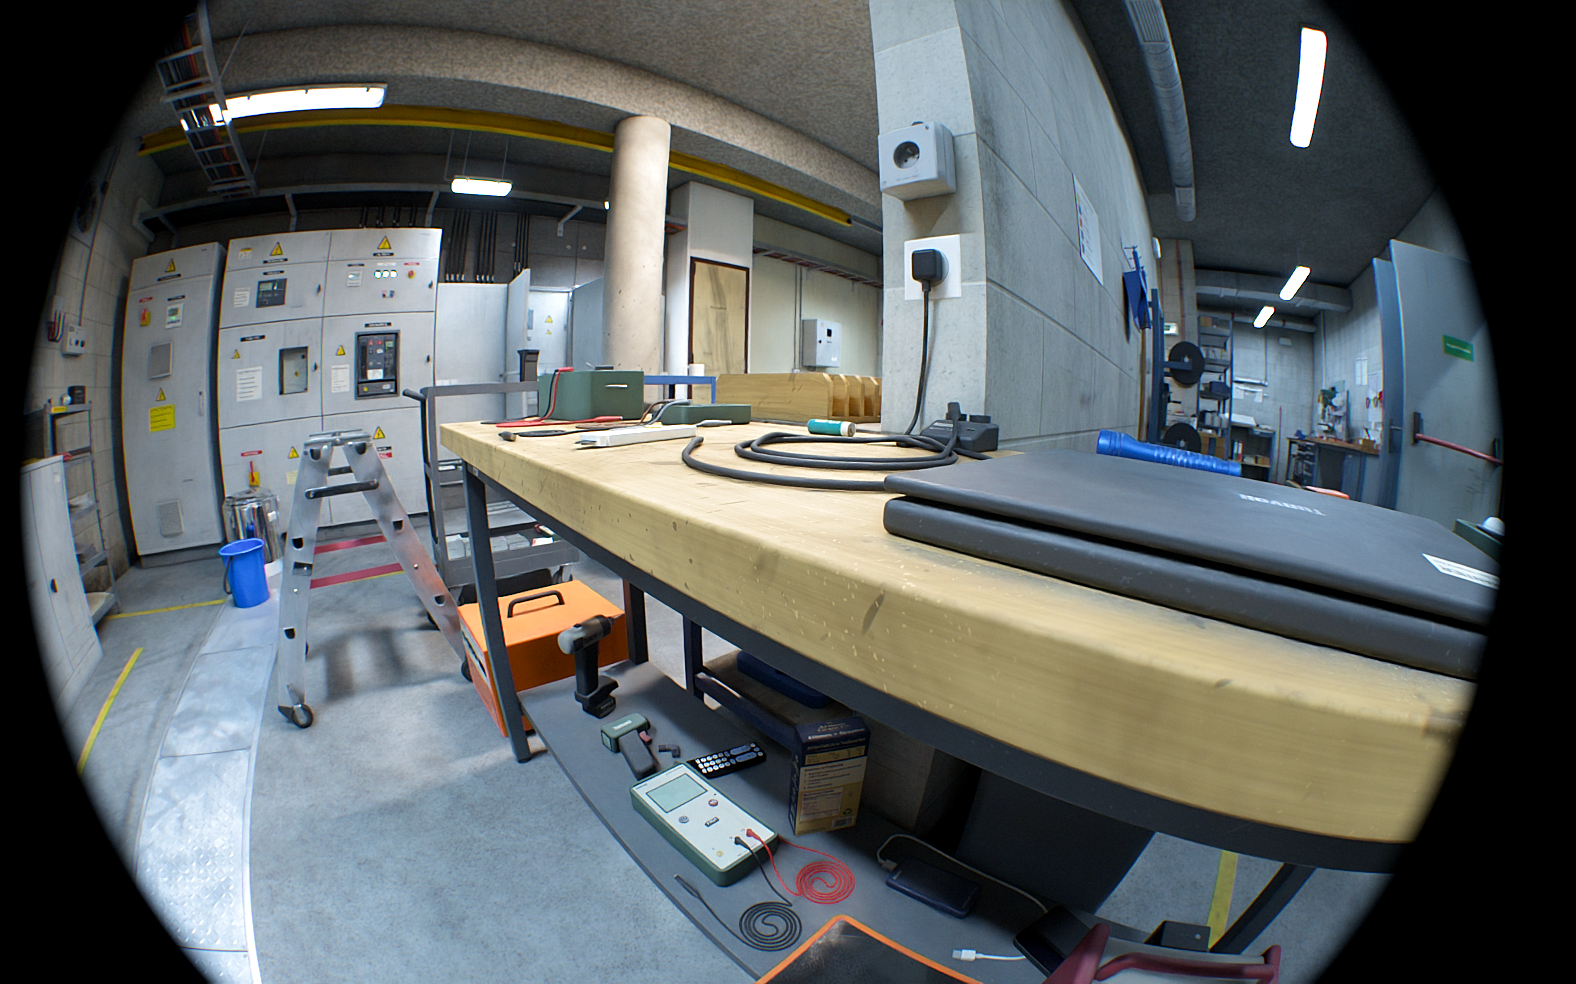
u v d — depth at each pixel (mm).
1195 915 419
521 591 2036
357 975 314
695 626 1211
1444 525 678
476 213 3216
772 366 5659
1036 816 595
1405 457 958
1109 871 491
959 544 174
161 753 454
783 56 2182
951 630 134
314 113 1450
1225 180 2206
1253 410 5408
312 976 252
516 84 1820
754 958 448
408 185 2481
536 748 1072
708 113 2635
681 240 4334
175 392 1457
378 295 2414
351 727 958
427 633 1559
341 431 1254
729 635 289
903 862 596
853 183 3647
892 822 717
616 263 2541
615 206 2490
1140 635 103
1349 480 2116
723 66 2292
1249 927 207
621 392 847
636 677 1151
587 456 412
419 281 2589
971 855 684
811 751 647
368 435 1053
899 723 204
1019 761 161
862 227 5448
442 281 3167
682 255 4344
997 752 169
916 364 621
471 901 584
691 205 4213
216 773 547
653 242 2577
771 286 5464
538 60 1846
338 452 2402
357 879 521
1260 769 64
